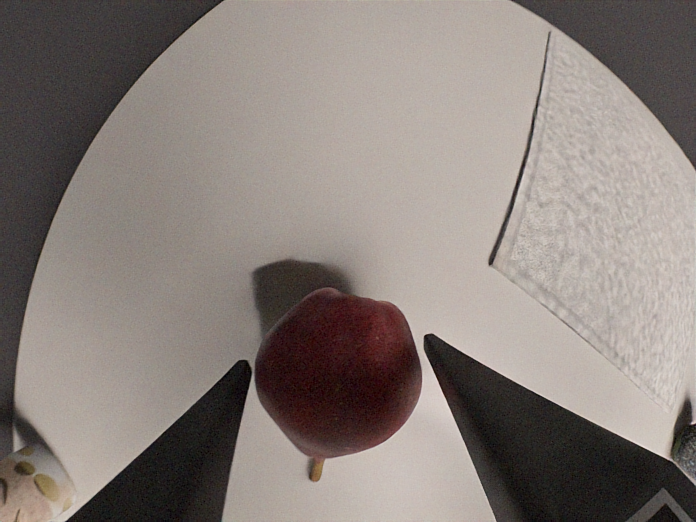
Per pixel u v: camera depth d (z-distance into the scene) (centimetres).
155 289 13.1
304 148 14.7
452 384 6.5
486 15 18.7
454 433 12.6
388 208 14.4
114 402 11.7
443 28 17.5
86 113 12.4
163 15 13.2
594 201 15.0
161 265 13.3
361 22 17.0
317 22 16.9
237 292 13.4
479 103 16.0
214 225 13.8
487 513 11.6
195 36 16.5
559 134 15.8
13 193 8.7
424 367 13.2
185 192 14.0
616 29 14.2
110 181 14.0
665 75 13.7
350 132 15.0
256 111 15.0
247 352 12.9
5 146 6.9
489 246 14.3
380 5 17.7
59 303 12.3
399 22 17.3
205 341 12.9
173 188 14.1
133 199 13.8
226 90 15.3
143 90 15.3
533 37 18.8
